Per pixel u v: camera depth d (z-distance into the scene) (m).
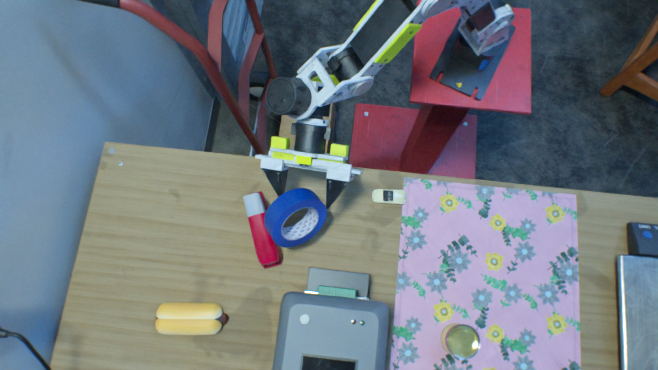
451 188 0.979
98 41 1.039
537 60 2.028
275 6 2.124
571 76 2.005
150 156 1.011
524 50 1.026
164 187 0.991
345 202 0.976
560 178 1.885
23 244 0.862
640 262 0.885
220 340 0.907
